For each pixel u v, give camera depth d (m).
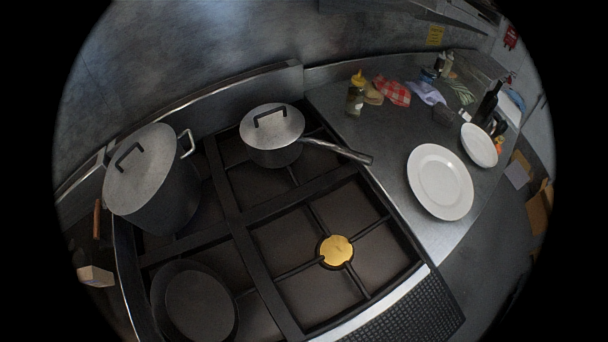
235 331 0.301
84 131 0.365
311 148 0.673
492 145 0.594
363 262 0.469
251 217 0.492
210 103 0.568
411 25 0.751
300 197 0.523
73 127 0.317
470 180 0.522
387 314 1.002
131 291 0.307
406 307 1.012
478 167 0.582
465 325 0.794
